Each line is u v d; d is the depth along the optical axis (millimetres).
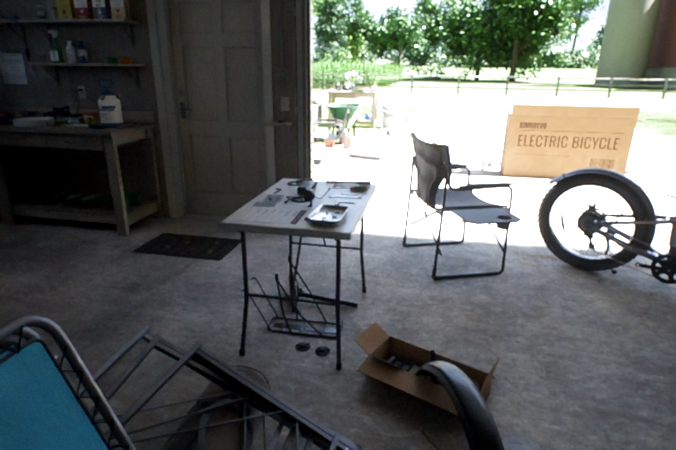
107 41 3911
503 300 2858
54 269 3206
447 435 1791
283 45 3619
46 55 4071
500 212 2948
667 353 2338
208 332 2467
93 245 3646
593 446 1748
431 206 3169
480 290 2985
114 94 3743
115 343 2357
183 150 4264
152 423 1831
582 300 2872
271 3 3537
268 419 1860
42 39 4030
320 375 2132
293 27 3560
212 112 4101
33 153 4404
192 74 4027
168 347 1615
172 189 4226
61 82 4125
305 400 1970
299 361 2233
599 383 2104
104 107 3692
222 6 3788
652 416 1906
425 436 1785
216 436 1490
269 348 2333
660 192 5536
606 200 5152
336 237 1925
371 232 4028
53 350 2292
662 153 8284
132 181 4301
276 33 3601
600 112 5806
